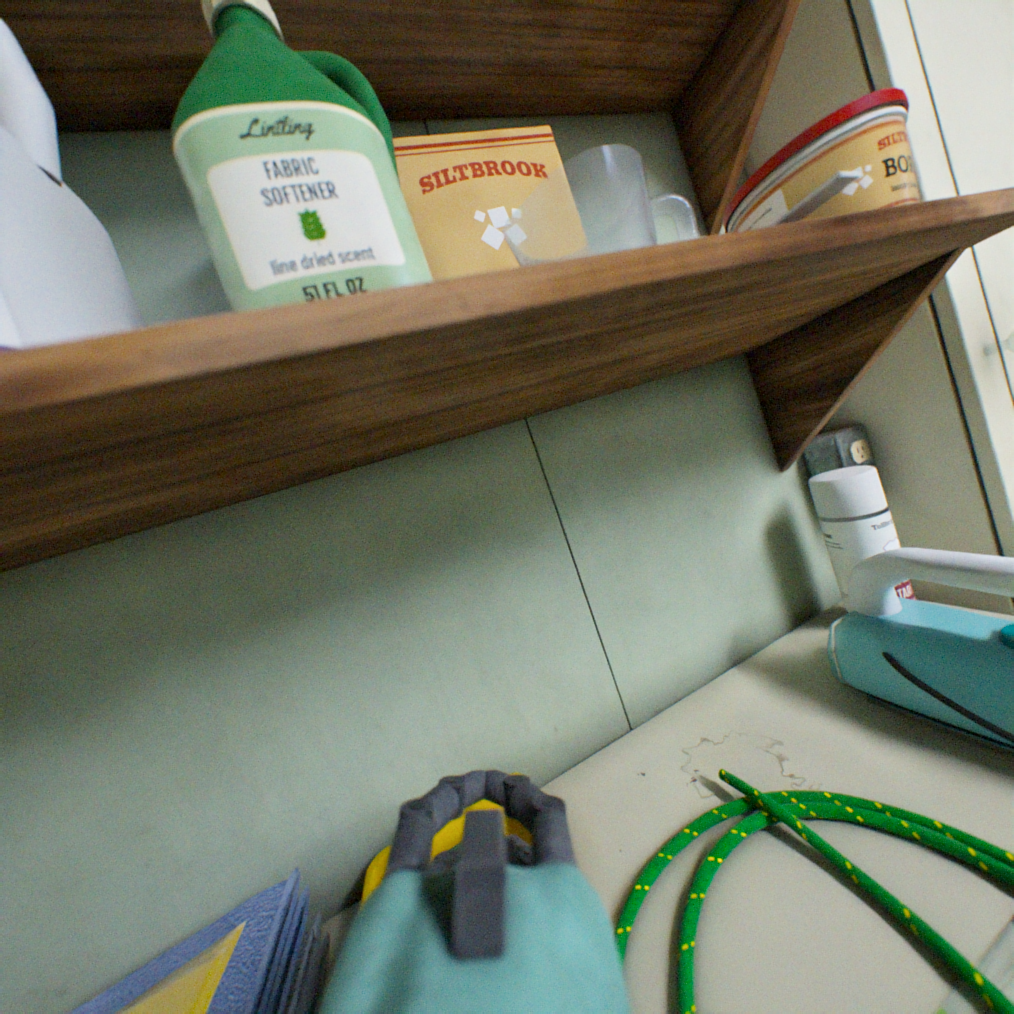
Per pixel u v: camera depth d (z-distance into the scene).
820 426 0.451
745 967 0.211
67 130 0.302
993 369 0.398
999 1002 0.168
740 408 0.498
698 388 0.479
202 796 0.310
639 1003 0.212
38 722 0.283
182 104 0.172
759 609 0.491
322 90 0.183
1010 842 0.224
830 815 0.264
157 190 0.321
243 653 0.323
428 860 0.146
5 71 0.182
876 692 0.340
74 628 0.292
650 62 0.411
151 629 0.305
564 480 0.418
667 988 0.214
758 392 0.501
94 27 0.255
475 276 0.141
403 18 0.305
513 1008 0.086
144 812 0.299
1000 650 0.273
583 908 0.116
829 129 0.238
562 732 0.404
